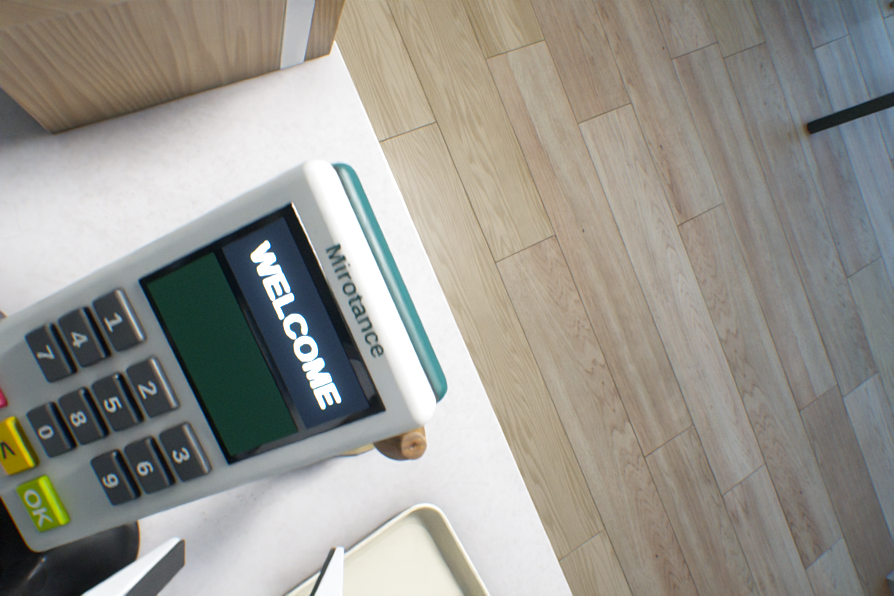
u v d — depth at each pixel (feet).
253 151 1.227
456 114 4.659
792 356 5.846
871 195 6.339
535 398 4.818
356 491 1.278
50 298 0.575
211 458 0.566
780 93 5.913
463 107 4.682
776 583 5.668
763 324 5.725
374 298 0.494
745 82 5.752
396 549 1.292
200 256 0.517
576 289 4.994
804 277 5.941
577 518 4.918
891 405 6.335
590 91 5.111
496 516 1.392
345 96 1.300
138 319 0.550
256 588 1.200
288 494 1.228
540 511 4.798
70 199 1.109
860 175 6.289
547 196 4.924
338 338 0.501
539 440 4.818
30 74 0.876
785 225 5.874
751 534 5.579
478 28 4.753
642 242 5.250
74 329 0.560
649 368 5.229
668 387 5.295
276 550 1.216
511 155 4.818
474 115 4.713
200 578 1.164
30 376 0.599
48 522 0.627
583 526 4.935
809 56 6.079
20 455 0.615
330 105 1.287
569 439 4.918
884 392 6.302
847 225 6.190
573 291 4.983
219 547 1.178
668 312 5.325
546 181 4.926
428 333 1.348
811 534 5.853
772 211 5.820
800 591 5.775
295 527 1.231
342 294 0.494
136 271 0.539
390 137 4.462
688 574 5.302
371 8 4.444
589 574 4.941
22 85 0.895
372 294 0.493
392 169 4.458
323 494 1.253
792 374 5.837
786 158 5.911
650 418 5.214
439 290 1.362
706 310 5.480
